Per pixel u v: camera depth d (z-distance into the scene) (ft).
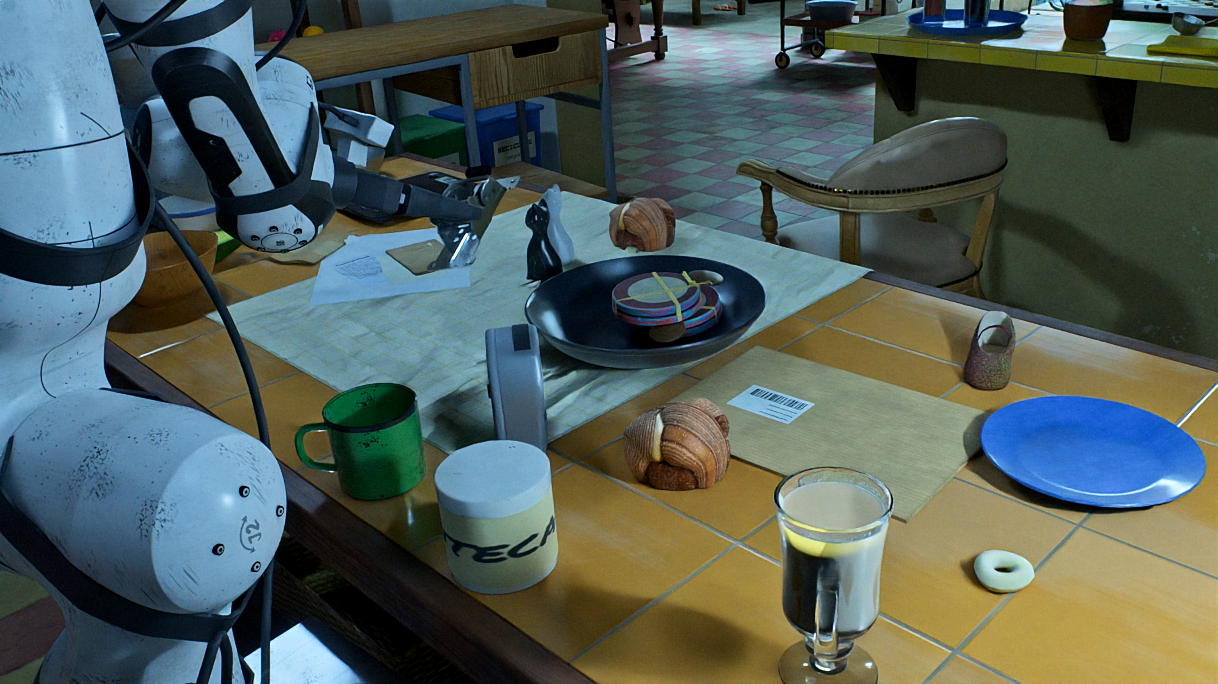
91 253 1.634
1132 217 9.006
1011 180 9.695
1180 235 8.765
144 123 3.050
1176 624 2.467
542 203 4.574
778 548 2.835
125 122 5.688
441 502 2.673
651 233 4.889
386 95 10.388
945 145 7.631
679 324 3.928
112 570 1.681
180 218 5.399
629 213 4.898
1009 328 3.781
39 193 1.603
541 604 2.683
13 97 1.551
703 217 14.330
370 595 2.980
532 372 3.204
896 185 7.662
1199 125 8.365
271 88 2.978
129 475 1.680
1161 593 2.570
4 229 1.592
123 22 2.354
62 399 1.848
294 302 4.654
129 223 1.764
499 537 2.645
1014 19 9.581
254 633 6.068
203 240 4.920
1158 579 2.618
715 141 17.931
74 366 1.922
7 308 1.629
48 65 1.580
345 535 3.011
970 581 2.660
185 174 3.110
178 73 2.401
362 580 2.984
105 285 1.717
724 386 3.668
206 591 1.724
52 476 1.713
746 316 3.979
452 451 3.399
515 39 9.274
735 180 15.802
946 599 2.603
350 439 3.063
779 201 14.763
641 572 2.777
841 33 9.624
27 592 7.591
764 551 2.827
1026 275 9.913
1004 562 2.670
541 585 2.753
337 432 3.072
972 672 2.371
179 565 1.673
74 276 1.653
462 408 3.661
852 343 3.946
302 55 8.746
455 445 3.432
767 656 2.461
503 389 3.198
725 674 2.416
